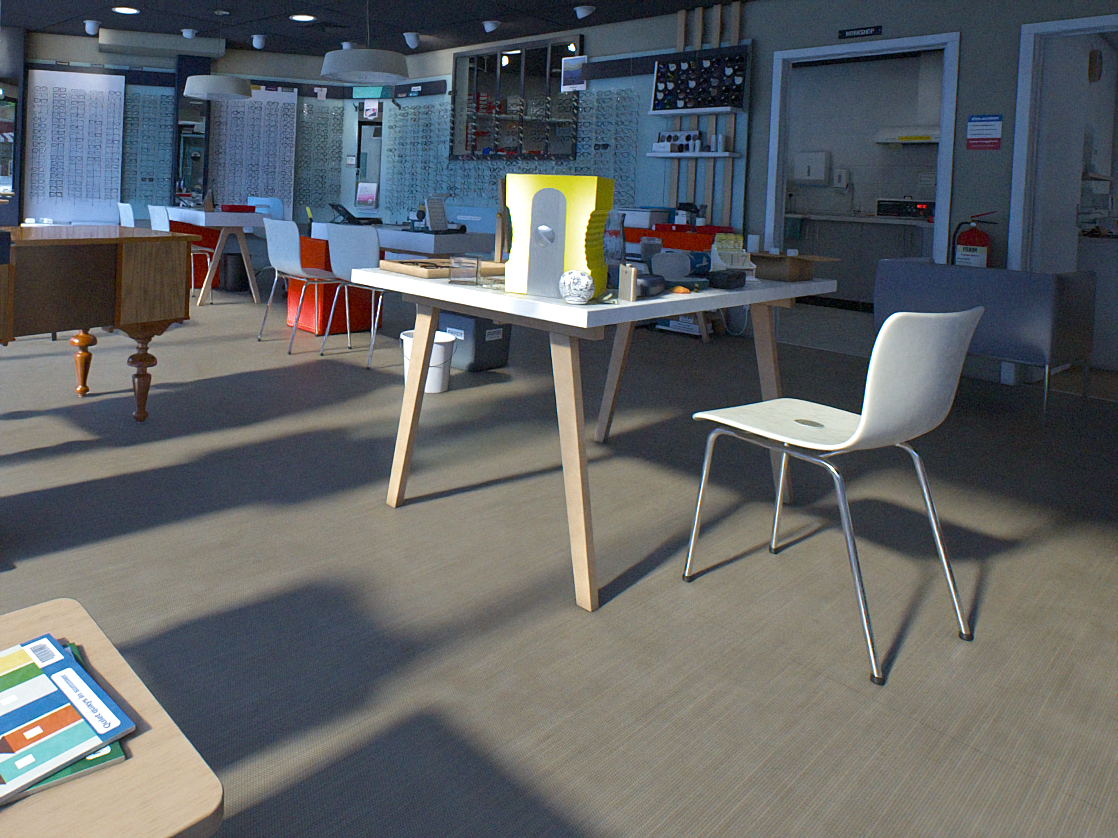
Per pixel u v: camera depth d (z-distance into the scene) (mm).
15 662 859
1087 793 1287
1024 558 2151
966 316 1628
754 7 5462
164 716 799
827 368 4539
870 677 1565
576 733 1373
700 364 4521
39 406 3201
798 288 2329
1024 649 1705
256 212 6173
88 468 2543
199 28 7383
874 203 7448
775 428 1805
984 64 4428
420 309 2258
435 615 1742
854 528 2297
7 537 2030
